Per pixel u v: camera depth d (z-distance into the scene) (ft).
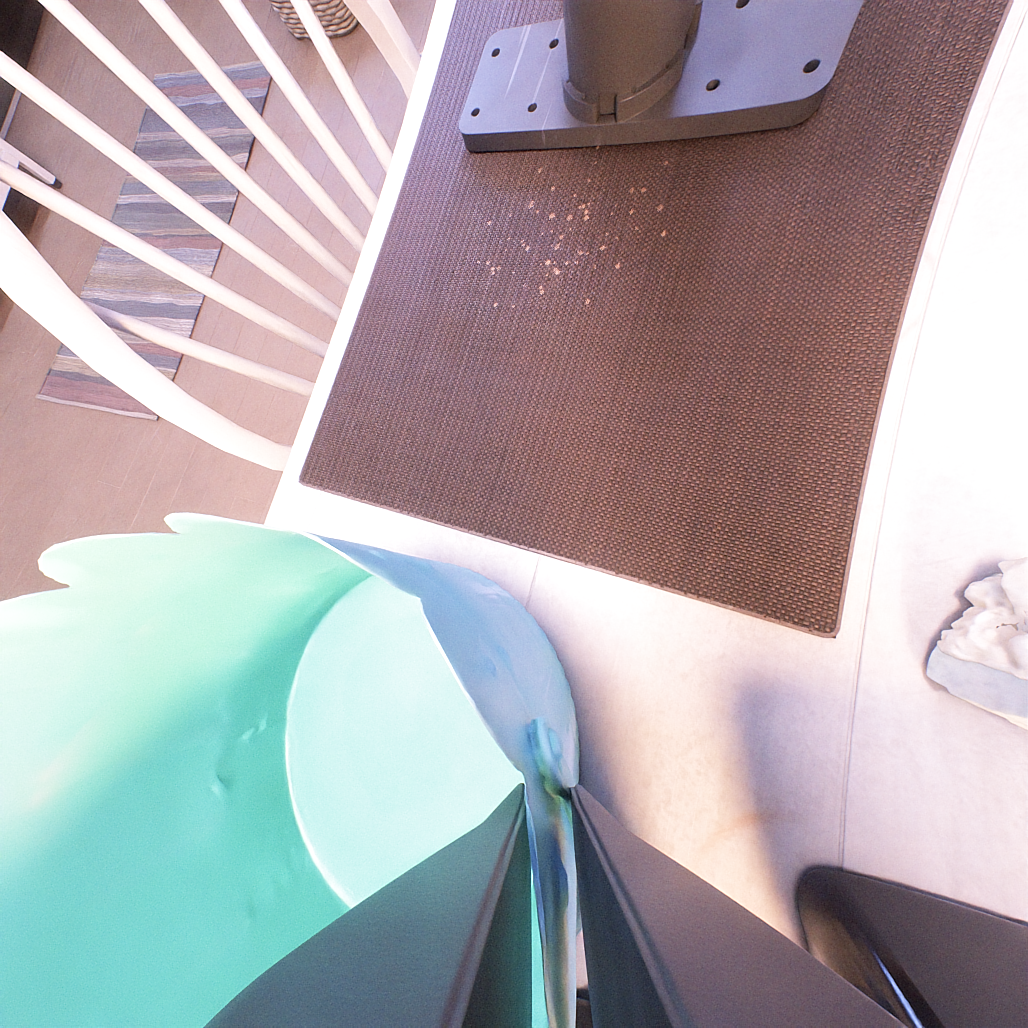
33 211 6.712
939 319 0.544
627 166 0.733
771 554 0.535
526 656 0.408
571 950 0.250
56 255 6.315
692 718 0.529
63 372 5.646
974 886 0.439
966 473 0.501
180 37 1.044
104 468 5.016
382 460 0.765
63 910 0.469
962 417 0.514
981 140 0.579
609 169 0.744
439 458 0.728
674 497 0.587
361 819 0.626
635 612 0.577
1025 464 0.490
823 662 0.501
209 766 0.598
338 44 5.296
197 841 0.565
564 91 0.739
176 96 6.159
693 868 0.500
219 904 0.548
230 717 0.623
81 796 0.489
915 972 0.379
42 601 0.389
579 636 0.594
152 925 0.505
